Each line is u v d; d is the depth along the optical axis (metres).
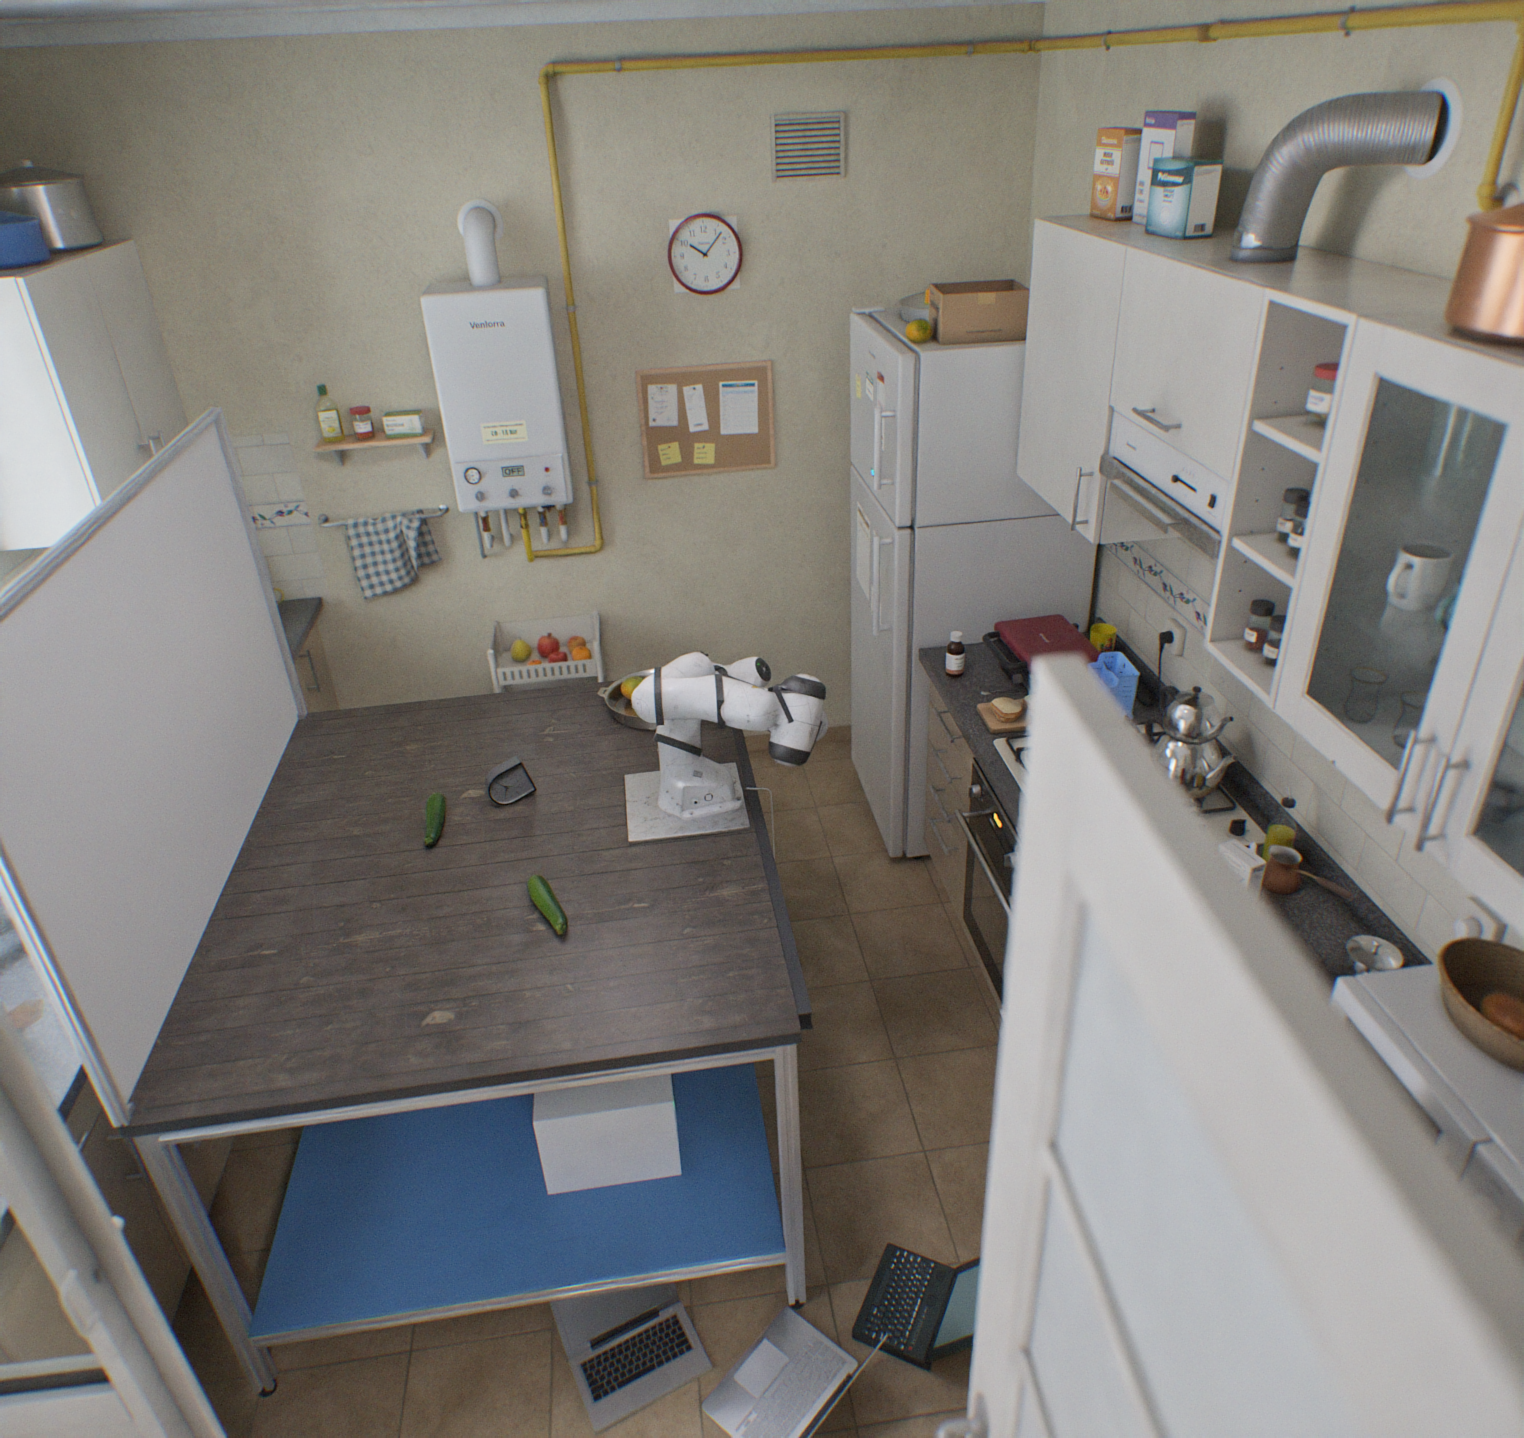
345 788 3.042
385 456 4.031
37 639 1.974
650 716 2.649
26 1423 1.773
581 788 2.993
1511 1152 1.603
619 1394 2.497
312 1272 2.546
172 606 2.562
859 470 3.910
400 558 4.129
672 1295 2.684
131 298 3.513
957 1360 2.545
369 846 2.804
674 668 2.704
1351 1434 0.574
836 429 4.216
